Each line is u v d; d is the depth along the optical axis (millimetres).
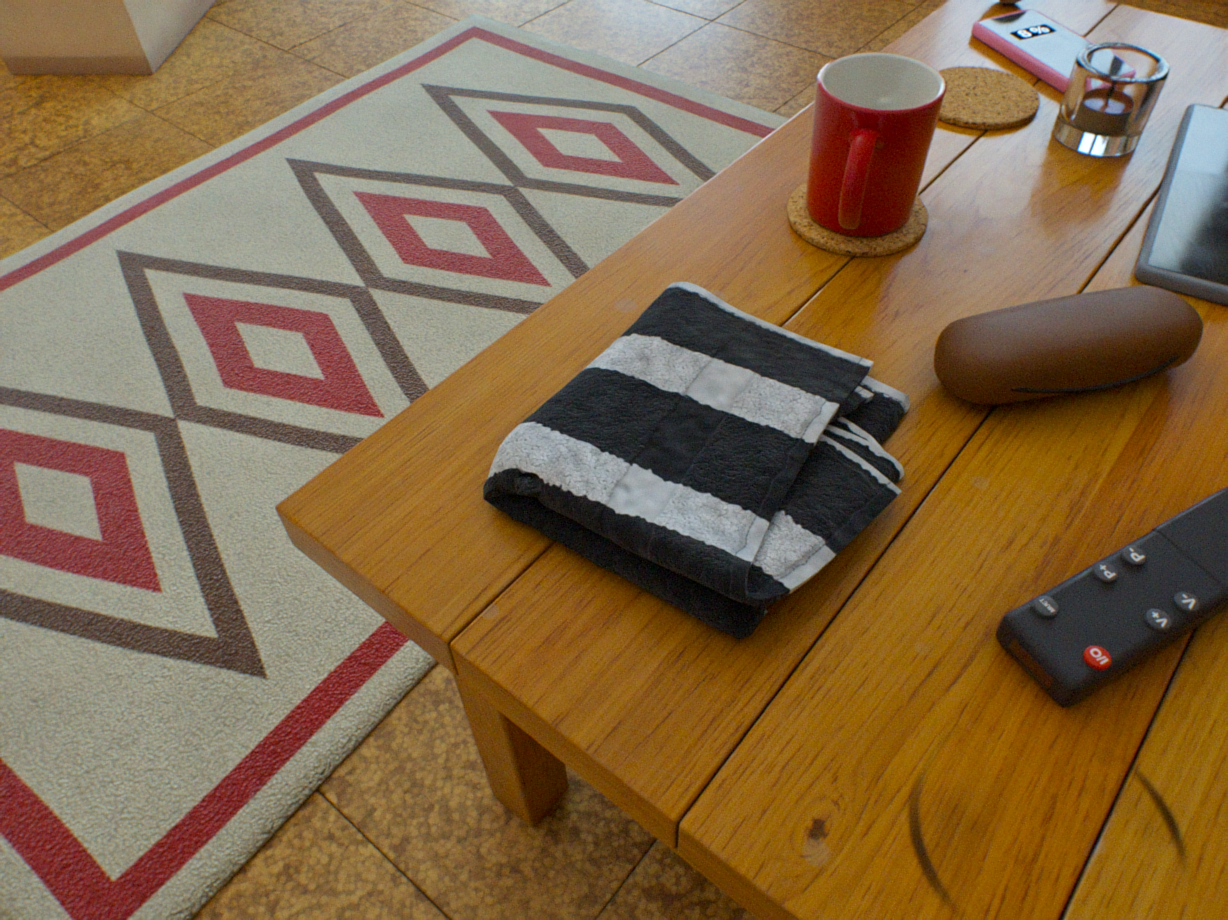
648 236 660
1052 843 374
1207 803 383
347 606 948
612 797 419
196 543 1007
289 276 1323
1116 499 491
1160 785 388
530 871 775
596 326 595
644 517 442
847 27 1828
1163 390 544
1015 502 491
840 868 369
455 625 449
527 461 472
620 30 1845
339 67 1768
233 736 856
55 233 1409
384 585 466
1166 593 428
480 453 524
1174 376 551
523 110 1627
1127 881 363
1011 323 526
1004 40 826
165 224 1418
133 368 1200
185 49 1838
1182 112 756
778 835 379
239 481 1065
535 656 437
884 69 625
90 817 809
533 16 1898
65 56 1747
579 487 456
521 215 1410
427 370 1183
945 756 399
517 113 1620
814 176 632
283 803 813
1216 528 451
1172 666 425
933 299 605
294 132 1596
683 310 564
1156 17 874
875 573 463
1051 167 706
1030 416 533
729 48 1780
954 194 685
